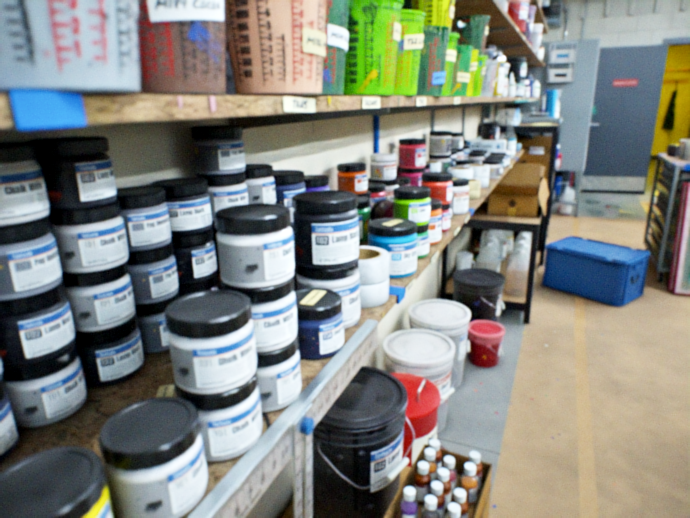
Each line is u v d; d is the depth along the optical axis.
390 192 1.779
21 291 0.580
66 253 0.657
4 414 0.571
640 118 6.934
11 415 0.587
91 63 0.308
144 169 0.883
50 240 0.606
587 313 3.281
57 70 0.296
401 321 2.576
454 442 2.072
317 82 0.584
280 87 0.556
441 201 1.388
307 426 0.639
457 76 1.504
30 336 0.598
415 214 1.231
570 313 3.286
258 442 0.588
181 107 0.400
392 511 1.060
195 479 0.493
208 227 0.878
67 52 0.296
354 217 0.843
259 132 1.203
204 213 0.862
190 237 0.850
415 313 2.453
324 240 0.822
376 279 0.964
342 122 1.642
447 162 2.567
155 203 0.760
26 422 0.625
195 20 0.440
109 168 0.669
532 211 3.093
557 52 5.418
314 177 1.281
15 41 0.281
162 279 0.788
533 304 3.442
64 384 0.637
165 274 0.791
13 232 0.562
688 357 2.704
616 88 6.916
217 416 0.544
